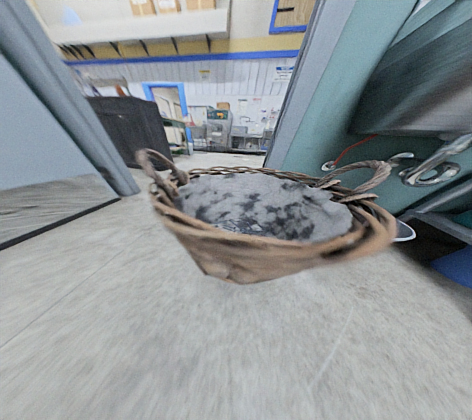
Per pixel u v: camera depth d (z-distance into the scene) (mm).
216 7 2476
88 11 2837
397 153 442
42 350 279
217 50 2930
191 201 445
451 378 273
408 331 339
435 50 207
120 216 741
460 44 181
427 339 327
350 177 537
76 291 384
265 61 2918
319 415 228
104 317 334
